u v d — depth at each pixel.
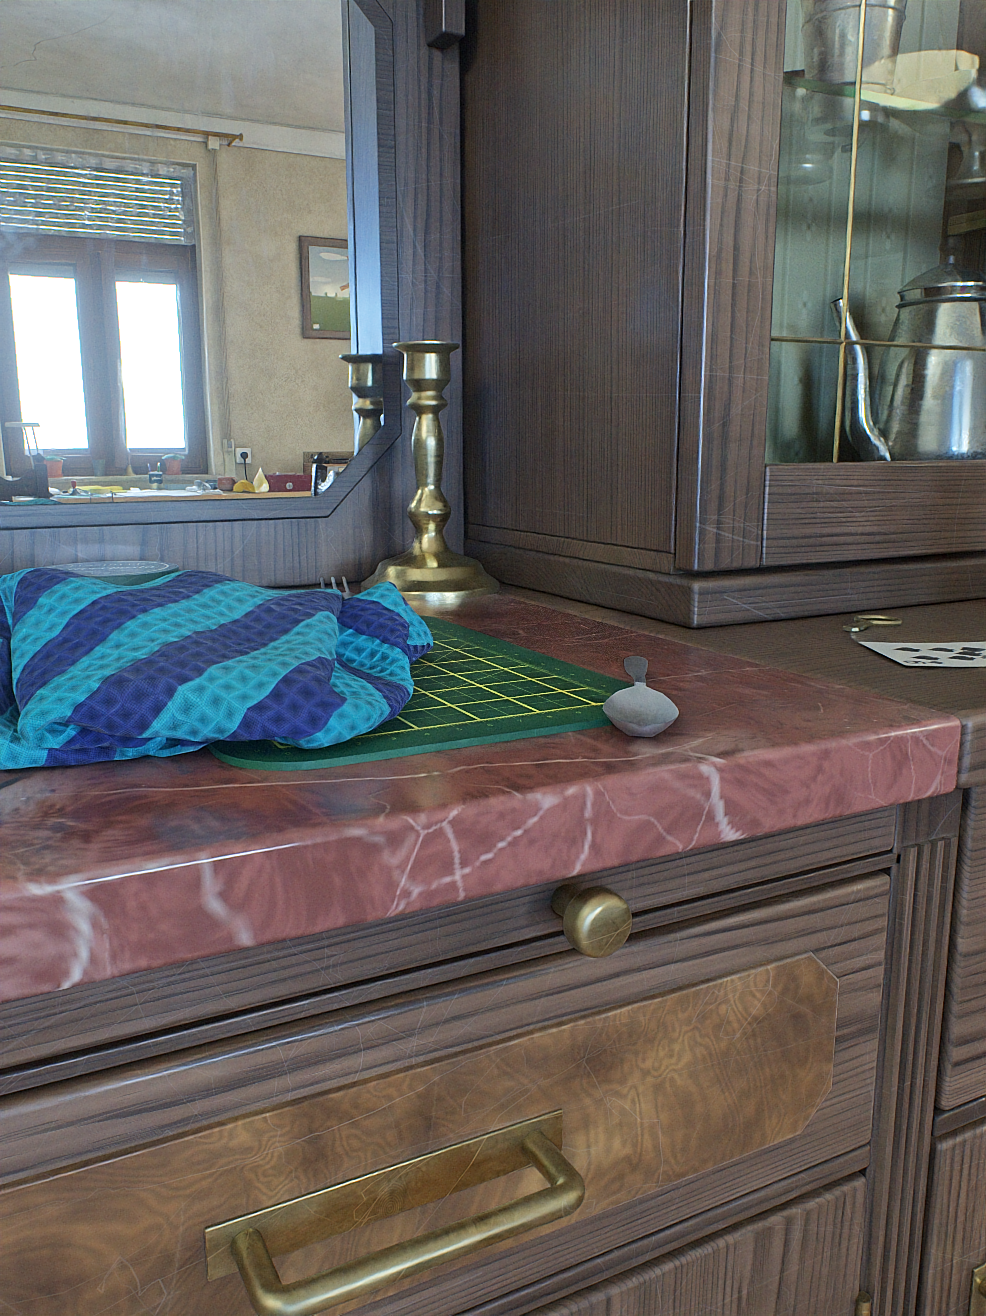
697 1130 0.404
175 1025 0.303
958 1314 0.514
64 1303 0.299
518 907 0.350
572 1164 0.377
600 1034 0.372
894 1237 0.479
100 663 0.345
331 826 0.297
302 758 0.348
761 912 0.403
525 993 0.358
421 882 0.310
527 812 0.323
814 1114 0.438
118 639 0.357
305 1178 0.328
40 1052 0.286
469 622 0.625
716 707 0.424
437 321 0.796
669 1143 0.398
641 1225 0.403
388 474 0.800
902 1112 0.465
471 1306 0.372
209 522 0.745
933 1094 0.473
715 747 0.369
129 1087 0.299
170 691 0.333
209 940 0.283
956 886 0.461
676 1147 0.400
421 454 0.734
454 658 0.507
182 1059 0.307
